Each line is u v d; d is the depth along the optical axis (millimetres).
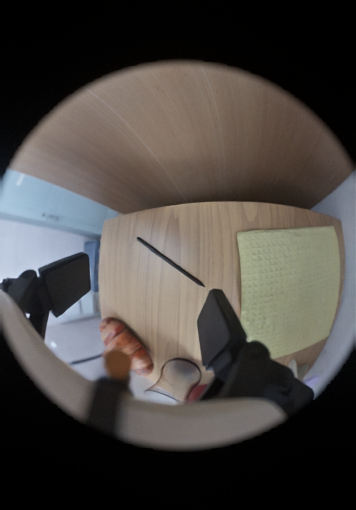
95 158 97
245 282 110
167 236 159
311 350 57
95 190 180
